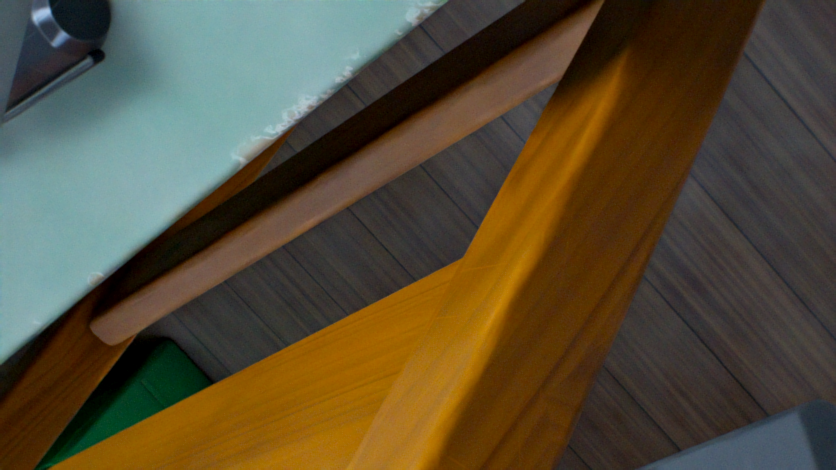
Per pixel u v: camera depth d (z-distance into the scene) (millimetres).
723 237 1260
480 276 276
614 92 302
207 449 342
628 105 302
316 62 290
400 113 457
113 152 336
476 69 427
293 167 518
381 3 274
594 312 272
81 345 591
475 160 1340
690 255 1288
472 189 1363
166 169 331
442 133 442
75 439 1602
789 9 1104
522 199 291
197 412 371
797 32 1112
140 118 325
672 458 106
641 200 293
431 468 234
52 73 307
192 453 348
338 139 497
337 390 306
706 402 1384
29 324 396
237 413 345
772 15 1114
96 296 604
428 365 263
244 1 290
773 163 1192
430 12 272
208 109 313
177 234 589
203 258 532
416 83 472
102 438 1619
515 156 1315
